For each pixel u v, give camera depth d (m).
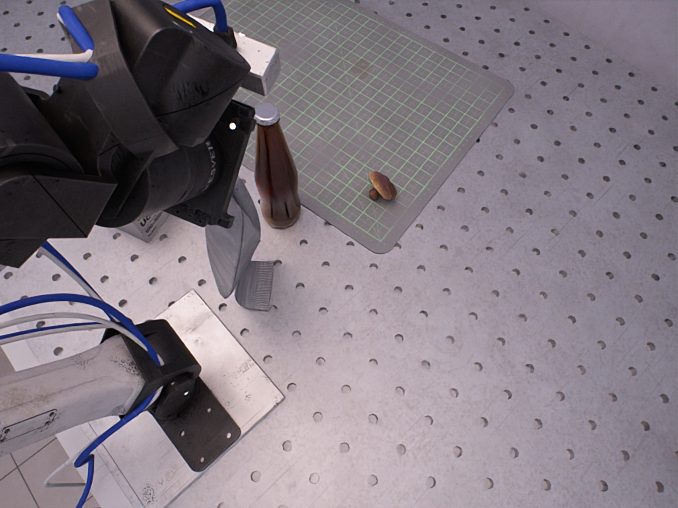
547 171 0.775
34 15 0.920
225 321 0.646
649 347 0.655
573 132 0.815
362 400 0.603
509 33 0.927
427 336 0.643
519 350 0.637
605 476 0.568
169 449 0.558
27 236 0.205
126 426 0.568
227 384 0.594
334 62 0.875
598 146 0.810
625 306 0.670
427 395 0.607
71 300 0.367
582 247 0.712
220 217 0.358
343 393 0.606
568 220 0.733
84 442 0.574
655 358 0.636
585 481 0.565
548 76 0.876
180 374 0.469
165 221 0.715
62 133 0.231
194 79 0.228
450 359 0.629
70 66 0.187
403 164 0.772
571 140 0.807
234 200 0.470
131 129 0.215
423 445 0.580
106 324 0.395
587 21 1.085
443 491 0.557
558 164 0.782
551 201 0.748
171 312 0.635
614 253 0.708
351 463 0.569
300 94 0.836
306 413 0.594
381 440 0.581
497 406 0.603
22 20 0.913
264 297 0.656
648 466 0.574
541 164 0.781
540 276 0.688
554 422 0.595
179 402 0.502
